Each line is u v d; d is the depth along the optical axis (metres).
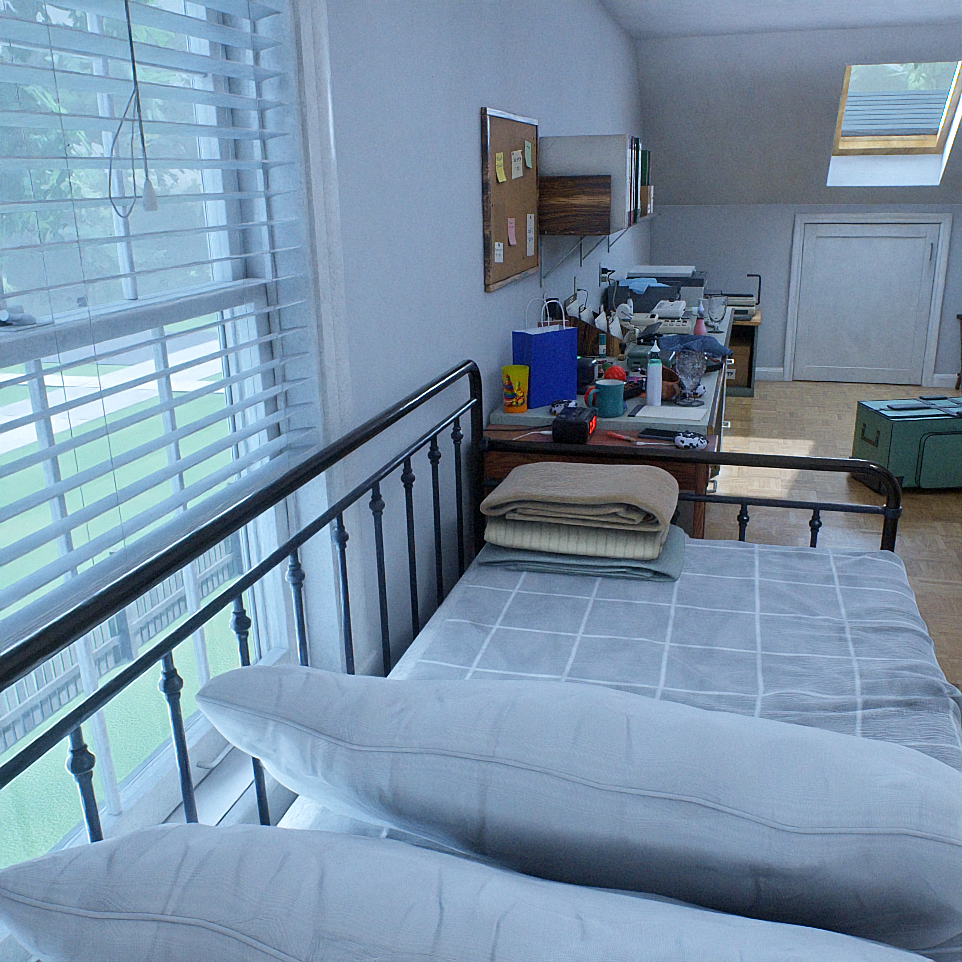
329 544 1.667
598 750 0.832
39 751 0.899
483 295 2.510
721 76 5.173
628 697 0.982
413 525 1.917
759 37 4.880
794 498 4.111
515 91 2.692
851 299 6.175
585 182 2.961
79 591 1.037
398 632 2.039
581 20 3.572
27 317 1.039
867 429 4.214
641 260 5.979
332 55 1.541
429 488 2.179
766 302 6.324
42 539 0.987
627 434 2.440
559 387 2.692
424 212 2.022
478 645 1.715
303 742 0.919
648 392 2.635
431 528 2.213
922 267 5.991
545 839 0.842
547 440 2.401
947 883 0.721
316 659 1.756
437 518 2.080
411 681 1.005
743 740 0.834
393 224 1.854
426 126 1.998
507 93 2.609
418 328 2.035
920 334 6.115
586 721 0.858
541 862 0.874
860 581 1.939
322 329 1.554
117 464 1.096
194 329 1.236
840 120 5.514
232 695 0.961
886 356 6.225
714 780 0.788
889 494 2.108
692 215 6.281
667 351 3.248
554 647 1.703
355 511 1.717
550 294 3.343
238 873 0.683
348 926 0.647
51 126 1.002
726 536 3.698
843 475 4.407
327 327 1.565
